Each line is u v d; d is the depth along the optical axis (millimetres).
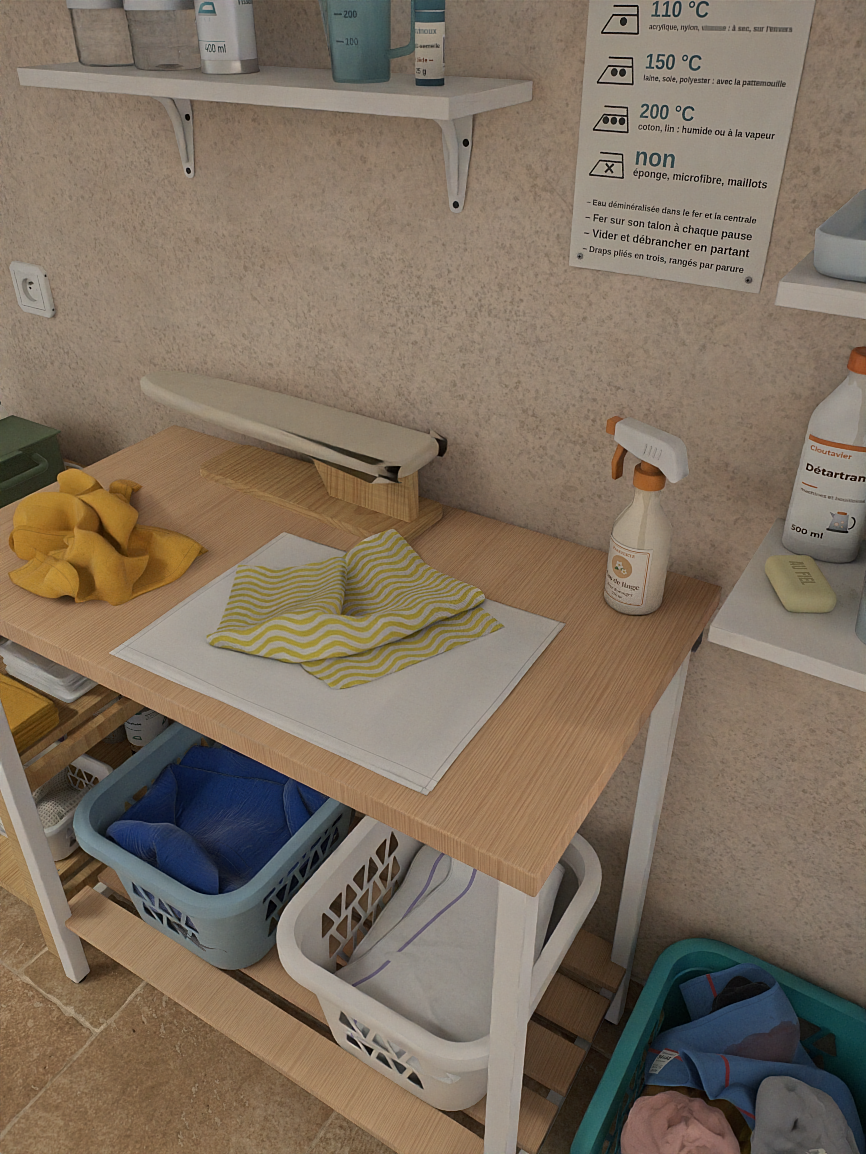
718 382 1005
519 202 1031
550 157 989
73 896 1666
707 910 1391
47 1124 1439
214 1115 1447
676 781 1305
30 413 1738
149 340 1466
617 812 1396
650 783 1259
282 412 1256
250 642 977
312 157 1148
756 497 1043
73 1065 1515
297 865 1508
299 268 1239
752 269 930
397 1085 1321
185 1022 1575
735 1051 1266
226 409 1266
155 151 1279
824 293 683
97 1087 1485
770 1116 1144
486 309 1116
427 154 1064
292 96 925
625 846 1422
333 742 879
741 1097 1176
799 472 935
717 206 921
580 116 951
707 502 1078
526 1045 1369
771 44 834
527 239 1046
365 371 1261
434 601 1037
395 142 1078
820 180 865
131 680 962
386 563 1128
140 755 1540
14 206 1489
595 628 1033
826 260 690
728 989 1334
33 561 1138
